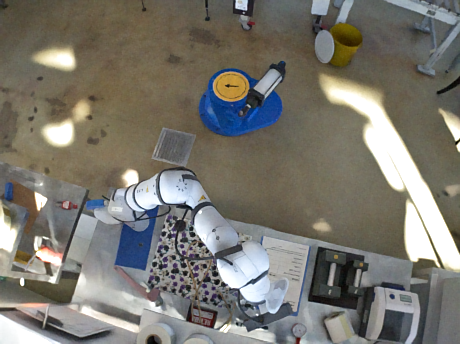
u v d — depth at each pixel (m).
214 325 1.296
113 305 1.342
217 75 2.413
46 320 0.800
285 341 1.307
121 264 1.403
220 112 2.395
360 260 1.425
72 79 2.761
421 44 3.009
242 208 2.389
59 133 2.572
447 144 2.611
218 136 2.581
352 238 2.323
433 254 2.280
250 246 0.650
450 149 2.595
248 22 2.870
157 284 1.381
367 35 3.008
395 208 2.405
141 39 2.920
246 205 2.397
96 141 2.551
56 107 2.659
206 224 0.725
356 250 1.446
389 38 3.010
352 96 2.743
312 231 2.338
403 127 2.653
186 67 2.807
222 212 2.376
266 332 1.320
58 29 2.984
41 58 2.853
